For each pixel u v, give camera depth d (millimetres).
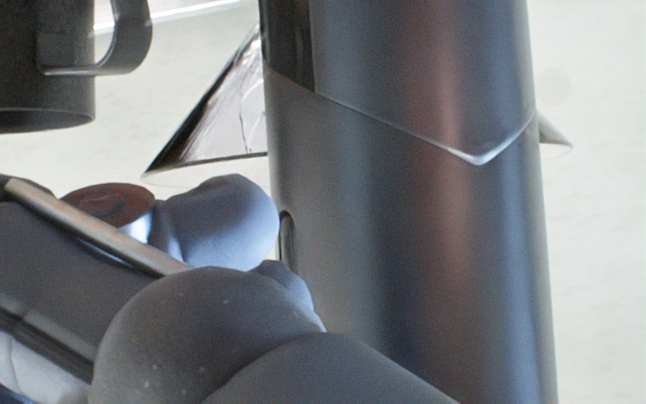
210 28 550
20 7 419
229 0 528
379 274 218
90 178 579
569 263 475
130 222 139
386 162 219
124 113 571
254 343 90
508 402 220
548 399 228
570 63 476
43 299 100
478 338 218
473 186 220
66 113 482
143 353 91
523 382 222
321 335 91
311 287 225
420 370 217
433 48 219
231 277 95
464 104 220
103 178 576
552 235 479
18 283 101
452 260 218
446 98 219
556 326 478
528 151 230
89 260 102
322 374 87
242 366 89
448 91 220
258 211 146
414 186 218
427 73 219
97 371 94
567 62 476
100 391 92
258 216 146
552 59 479
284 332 92
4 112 490
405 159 218
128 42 402
